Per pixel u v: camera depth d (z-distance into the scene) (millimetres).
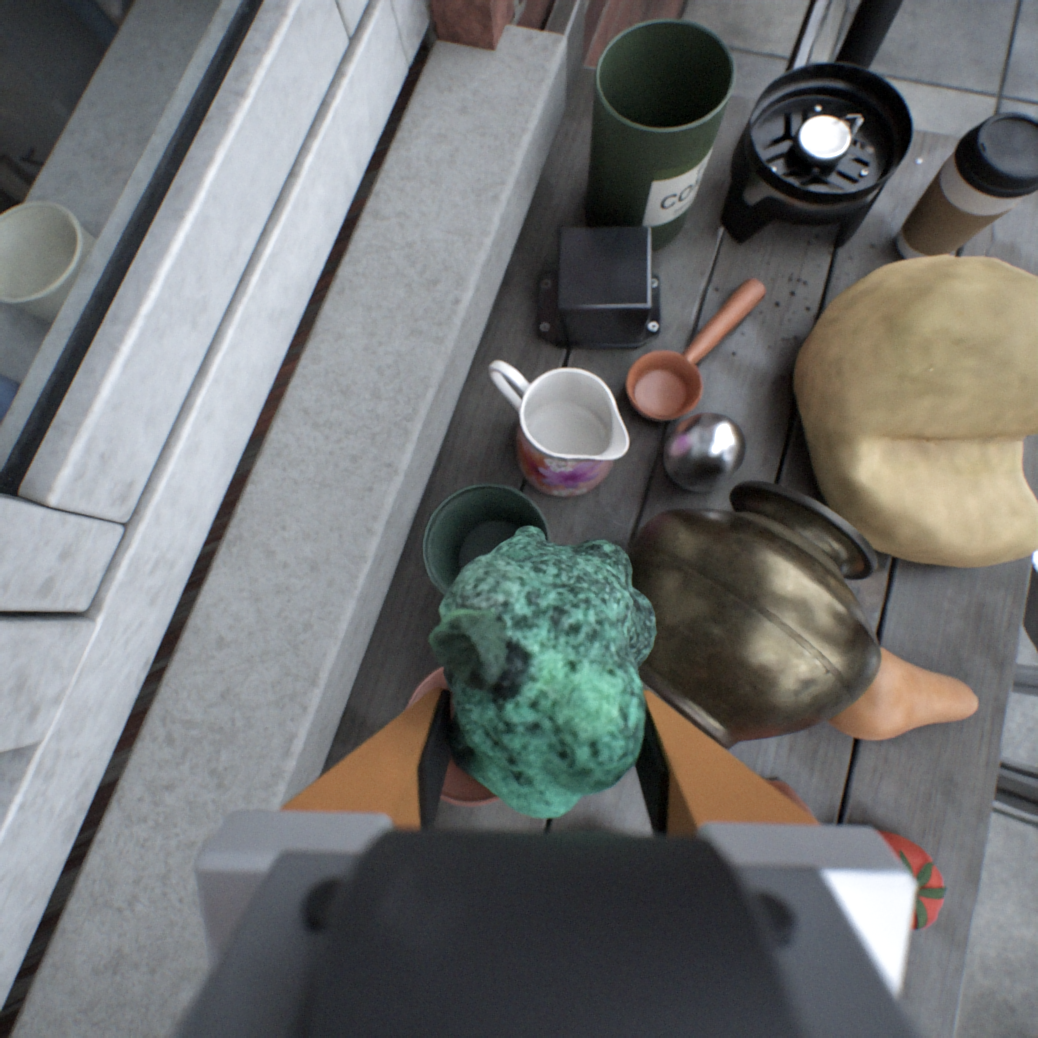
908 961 387
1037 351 329
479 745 124
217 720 331
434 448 403
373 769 111
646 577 333
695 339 469
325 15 310
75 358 250
